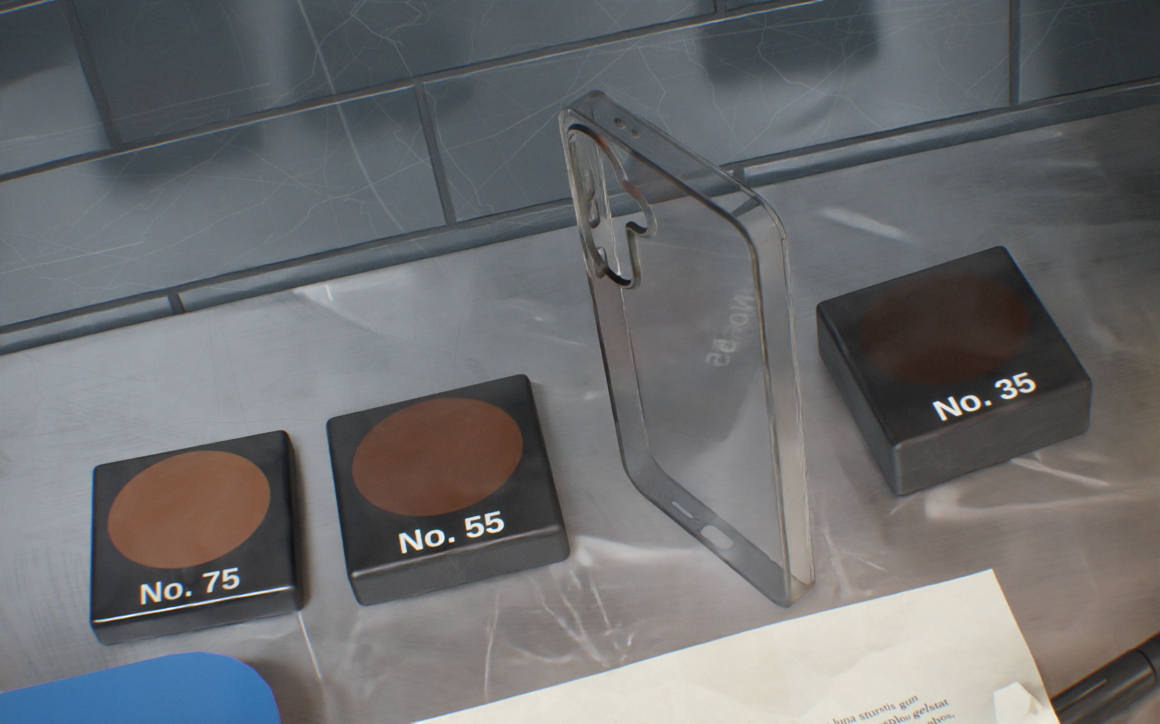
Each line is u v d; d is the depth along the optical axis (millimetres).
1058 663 609
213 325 755
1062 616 620
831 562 646
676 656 628
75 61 674
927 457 648
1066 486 654
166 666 612
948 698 601
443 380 721
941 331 671
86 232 728
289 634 655
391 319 744
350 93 706
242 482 682
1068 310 705
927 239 736
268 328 750
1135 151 754
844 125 755
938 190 753
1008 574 634
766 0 708
